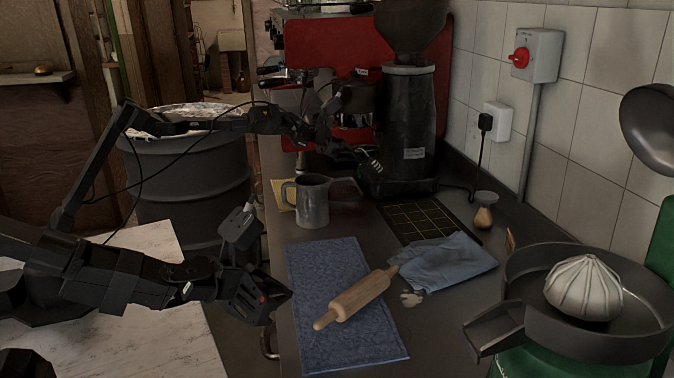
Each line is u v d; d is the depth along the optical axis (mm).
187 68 5353
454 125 1421
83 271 492
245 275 610
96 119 2738
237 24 6879
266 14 2694
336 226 1134
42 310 888
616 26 759
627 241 782
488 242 1045
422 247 999
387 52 1324
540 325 457
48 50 2544
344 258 992
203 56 6971
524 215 1076
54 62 2566
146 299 532
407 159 1231
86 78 2638
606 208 822
